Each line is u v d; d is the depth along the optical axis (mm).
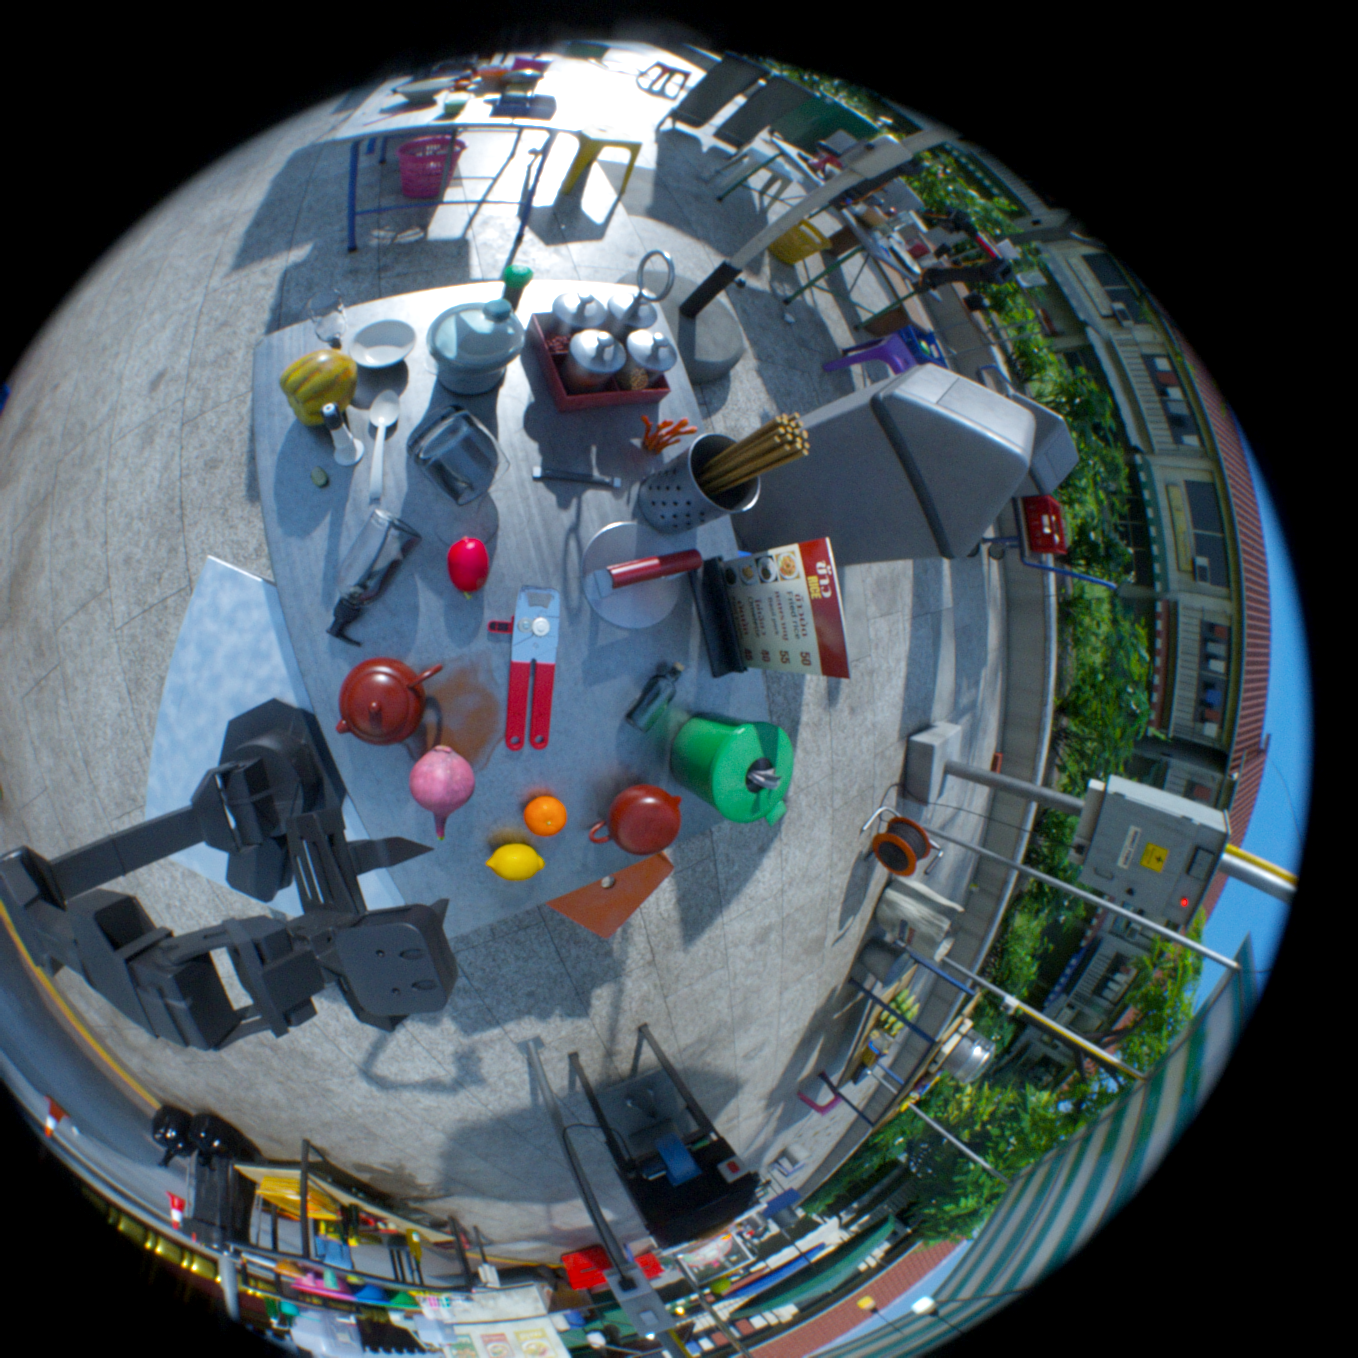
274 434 299
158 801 386
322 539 360
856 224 479
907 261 576
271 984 131
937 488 536
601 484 461
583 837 553
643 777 567
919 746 1618
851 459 638
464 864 498
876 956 1893
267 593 416
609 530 476
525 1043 1230
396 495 380
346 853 216
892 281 830
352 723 365
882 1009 1934
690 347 834
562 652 491
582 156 403
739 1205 789
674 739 573
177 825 271
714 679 577
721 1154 794
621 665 522
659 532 502
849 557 862
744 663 545
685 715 572
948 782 1677
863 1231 2044
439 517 404
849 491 709
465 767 427
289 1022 137
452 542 416
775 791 507
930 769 1581
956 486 499
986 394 419
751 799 492
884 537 732
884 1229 1530
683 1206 651
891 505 653
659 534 500
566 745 517
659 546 503
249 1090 842
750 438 319
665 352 362
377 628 407
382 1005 144
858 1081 2205
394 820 455
